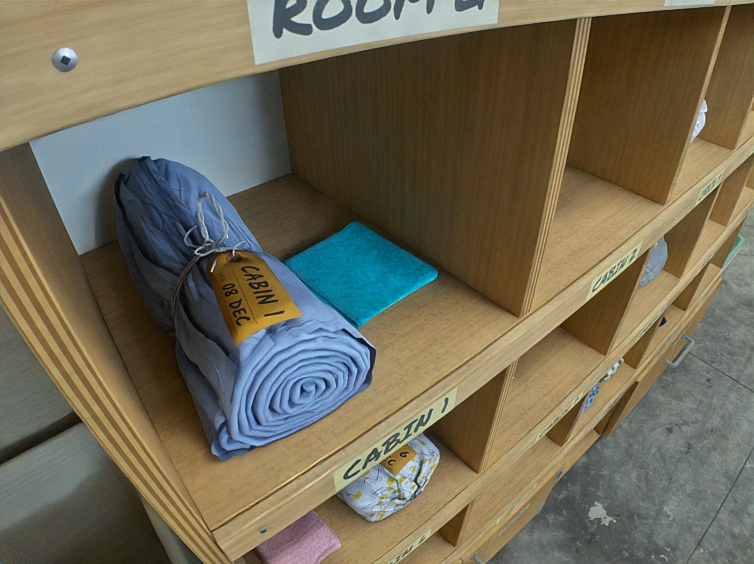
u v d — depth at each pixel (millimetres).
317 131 593
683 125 535
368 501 543
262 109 621
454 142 413
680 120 536
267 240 561
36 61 110
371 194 556
